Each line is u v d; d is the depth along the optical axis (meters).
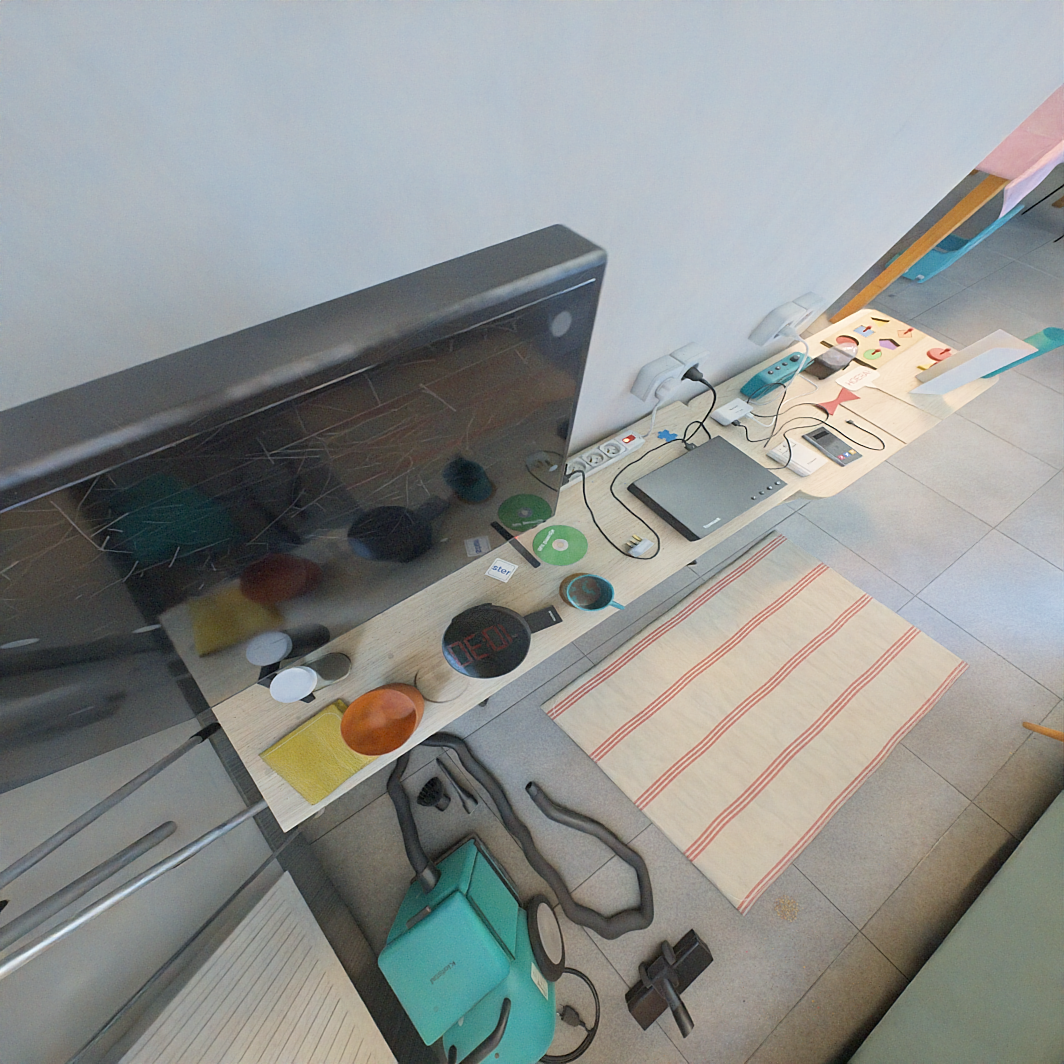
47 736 0.205
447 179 0.154
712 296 0.389
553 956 0.635
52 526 0.084
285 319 0.088
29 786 0.541
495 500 0.272
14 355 0.129
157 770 0.514
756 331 0.577
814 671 0.930
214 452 0.090
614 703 0.887
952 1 0.213
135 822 0.598
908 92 0.265
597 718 0.872
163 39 0.091
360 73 0.114
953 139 0.367
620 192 0.207
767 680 0.919
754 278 0.406
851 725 0.879
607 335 0.343
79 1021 0.428
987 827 0.810
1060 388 1.365
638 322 0.353
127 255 0.122
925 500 1.152
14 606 0.100
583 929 0.728
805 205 0.327
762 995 0.695
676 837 0.782
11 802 0.517
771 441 0.690
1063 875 0.626
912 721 0.885
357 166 0.134
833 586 1.020
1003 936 0.602
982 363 0.646
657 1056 0.660
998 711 0.907
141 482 0.086
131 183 0.109
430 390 0.114
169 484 0.092
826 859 0.781
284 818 0.411
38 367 0.136
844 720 0.884
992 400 1.333
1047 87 0.377
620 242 0.242
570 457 0.620
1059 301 1.578
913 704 0.900
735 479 0.559
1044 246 1.747
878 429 0.708
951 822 0.812
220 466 0.095
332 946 0.663
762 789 0.824
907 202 0.449
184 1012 0.437
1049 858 0.653
